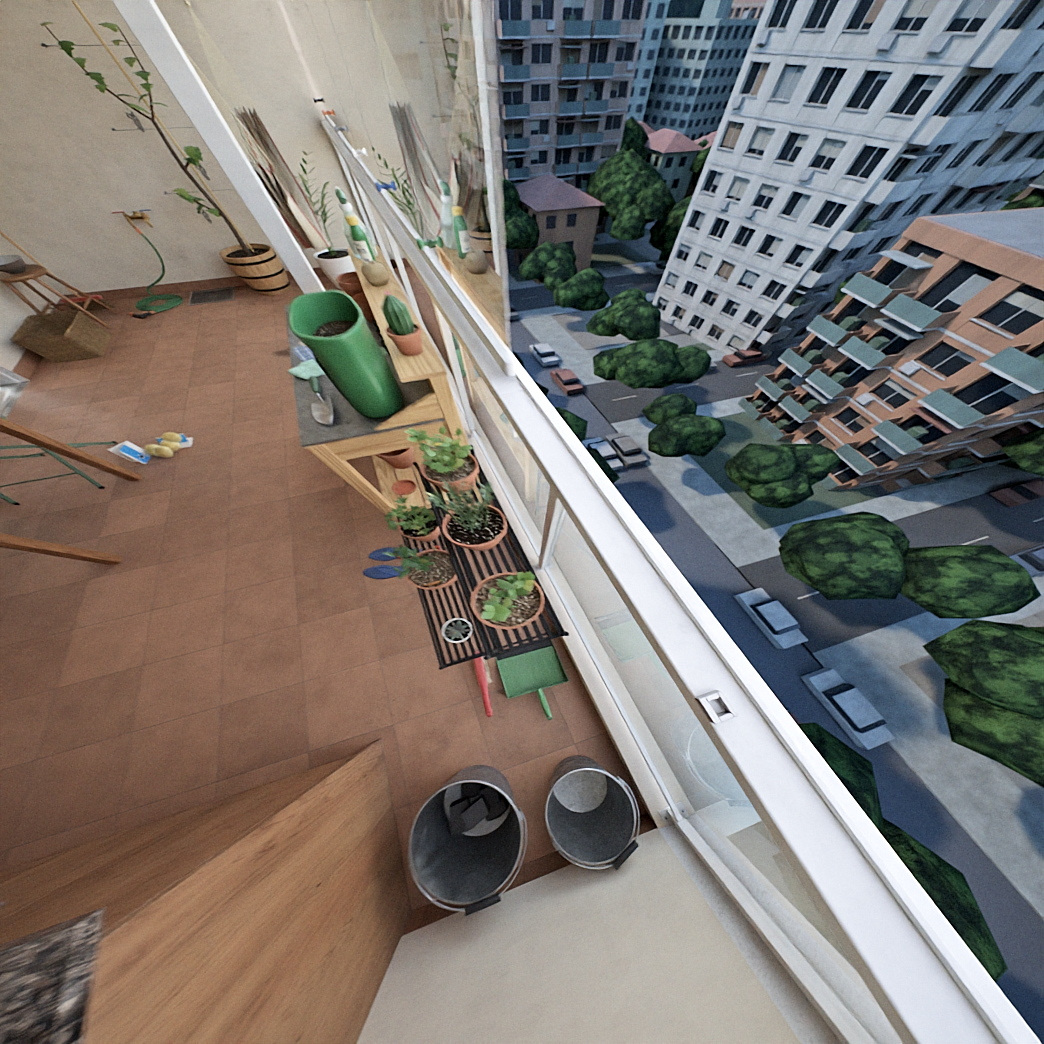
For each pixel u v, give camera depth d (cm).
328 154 256.7
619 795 103.1
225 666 133.1
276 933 60.2
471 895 84.6
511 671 132.0
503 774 114.4
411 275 332.1
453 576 101.3
